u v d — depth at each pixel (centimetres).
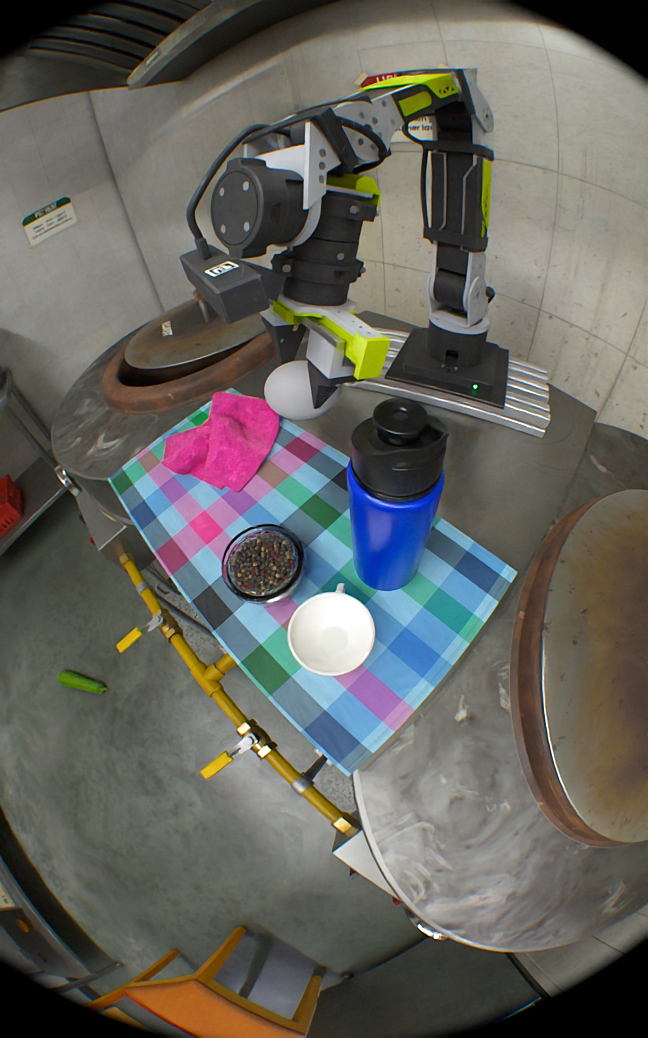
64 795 84.6
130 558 75.4
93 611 136.9
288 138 14.8
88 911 44.8
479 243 29.4
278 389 32.0
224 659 59.2
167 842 76.3
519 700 25.9
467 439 45.6
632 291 31.0
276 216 15.3
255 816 83.4
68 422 67.6
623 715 18.3
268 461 48.1
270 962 38.6
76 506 178.3
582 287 39.0
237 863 71.7
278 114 45.2
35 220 93.3
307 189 14.5
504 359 48.7
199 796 88.5
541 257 41.2
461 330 40.6
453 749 25.1
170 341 69.3
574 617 25.8
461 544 36.7
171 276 150.1
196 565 40.1
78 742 100.5
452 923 12.4
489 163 21.0
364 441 21.2
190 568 40.0
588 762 17.4
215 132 58.4
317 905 58.8
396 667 30.4
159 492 48.0
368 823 22.1
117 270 151.1
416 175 44.4
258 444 48.9
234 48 24.4
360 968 34.0
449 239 30.9
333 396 32.9
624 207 20.6
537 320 51.6
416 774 24.3
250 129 13.1
